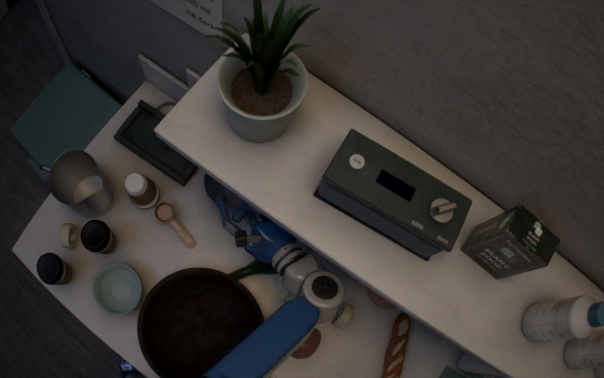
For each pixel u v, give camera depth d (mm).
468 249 564
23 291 1626
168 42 819
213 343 882
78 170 901
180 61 861
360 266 553
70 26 1104
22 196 1750
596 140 397
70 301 863
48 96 1298
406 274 559
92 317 863
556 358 554
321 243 555
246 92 520
